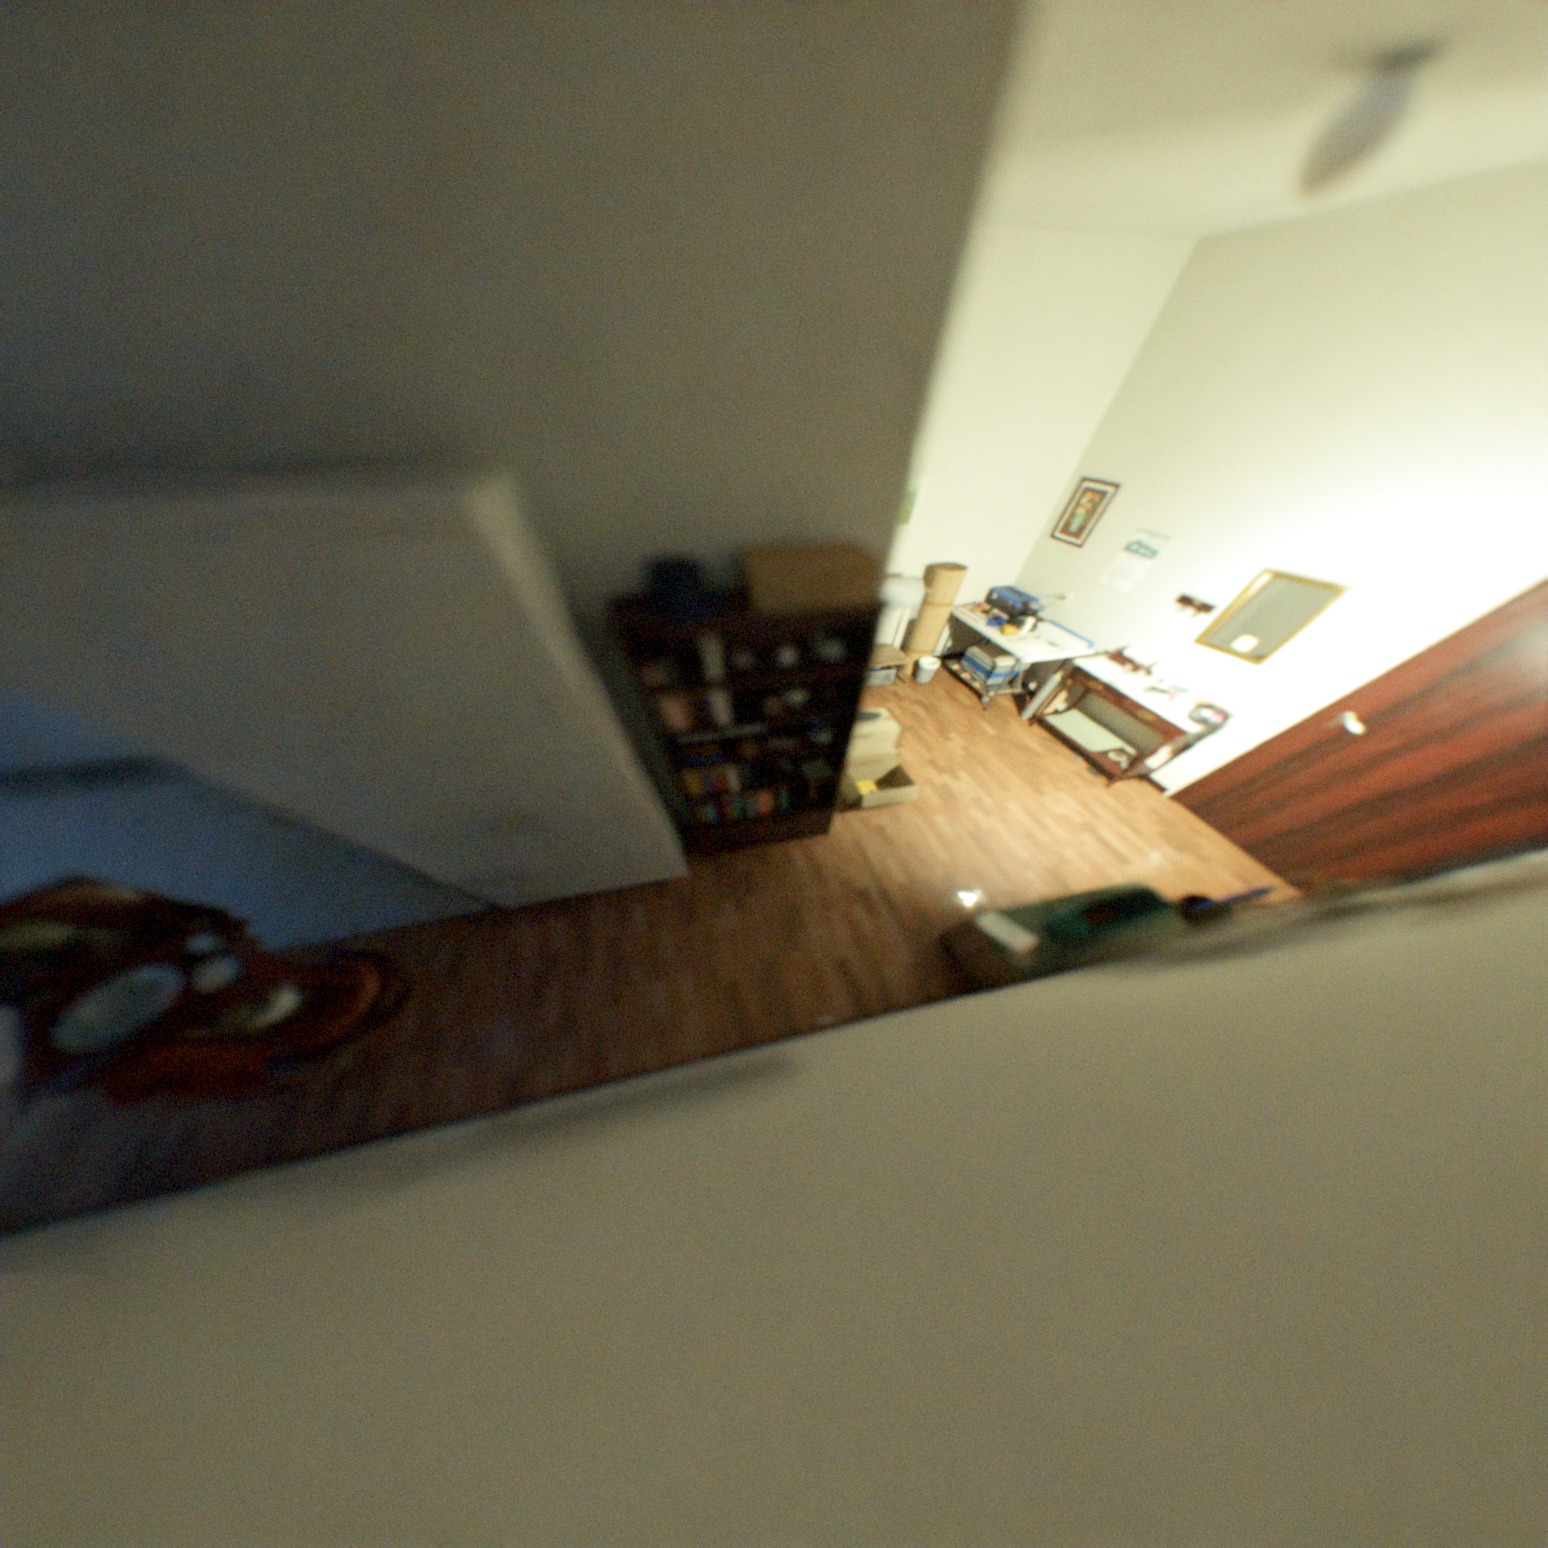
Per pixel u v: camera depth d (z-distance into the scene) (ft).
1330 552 6.449
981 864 8.338
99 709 2.801
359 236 2.190
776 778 6.748
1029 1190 0.470
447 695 3.294
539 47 1.883
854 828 9.005
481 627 2.876
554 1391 0.341
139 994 4.650
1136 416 8.371
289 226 2.125
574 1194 0.890
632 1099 2.718
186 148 1.911
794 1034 6.166
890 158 2.324
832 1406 0.270
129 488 2.318
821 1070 1.911
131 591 2.286
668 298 2.588
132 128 1.850
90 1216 4.512
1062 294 7.160
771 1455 0.248
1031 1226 0.404
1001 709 12.275
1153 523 8.566
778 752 5.908
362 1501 0.284
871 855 8.493
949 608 11.588
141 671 2.657
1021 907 6.181
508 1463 0.285
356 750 3.581
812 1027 6.233
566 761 4.286
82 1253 1.814
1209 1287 0.289
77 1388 0.552
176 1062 4.705
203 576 2.296
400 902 6.682
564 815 5.145
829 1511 0.213
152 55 1.738
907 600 10.734
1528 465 4.871
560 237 2.320
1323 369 6.070
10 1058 5.936
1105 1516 0.186
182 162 1.935
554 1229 0.711
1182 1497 0.186
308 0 1.712
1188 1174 0.427
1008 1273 0.349
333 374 2.569
